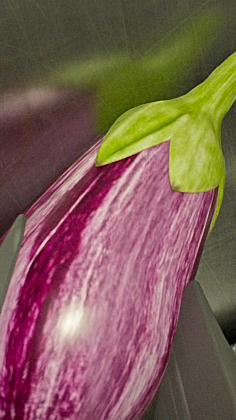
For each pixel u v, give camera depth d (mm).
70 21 209
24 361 162
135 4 215
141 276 178
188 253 197
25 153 234
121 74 229
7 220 251
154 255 184
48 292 168
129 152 196
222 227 306
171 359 186
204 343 171
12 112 221
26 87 217
